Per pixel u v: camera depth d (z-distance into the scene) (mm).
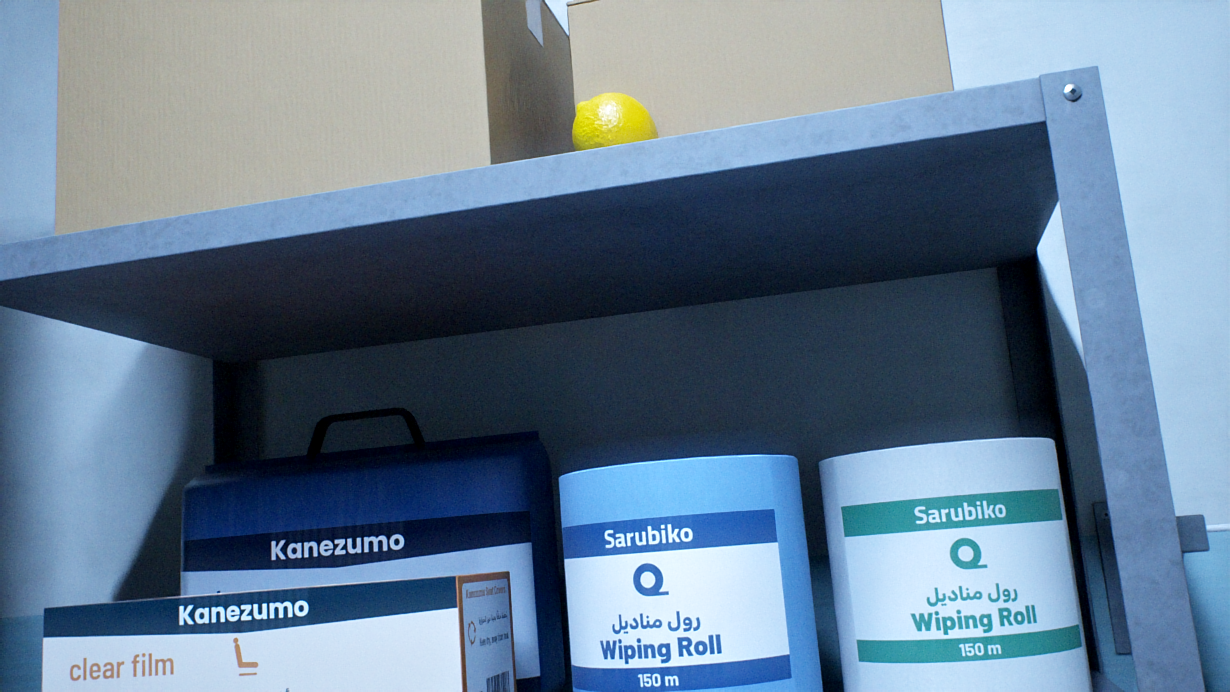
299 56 969
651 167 805
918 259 1090
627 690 813
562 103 1158
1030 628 847
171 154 983
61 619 897
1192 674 667
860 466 903
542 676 1036
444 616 834
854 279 1153
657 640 809
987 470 867
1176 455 1094
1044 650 848
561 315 1214
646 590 817
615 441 1228
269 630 860
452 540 1043
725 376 1211
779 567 837
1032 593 854
